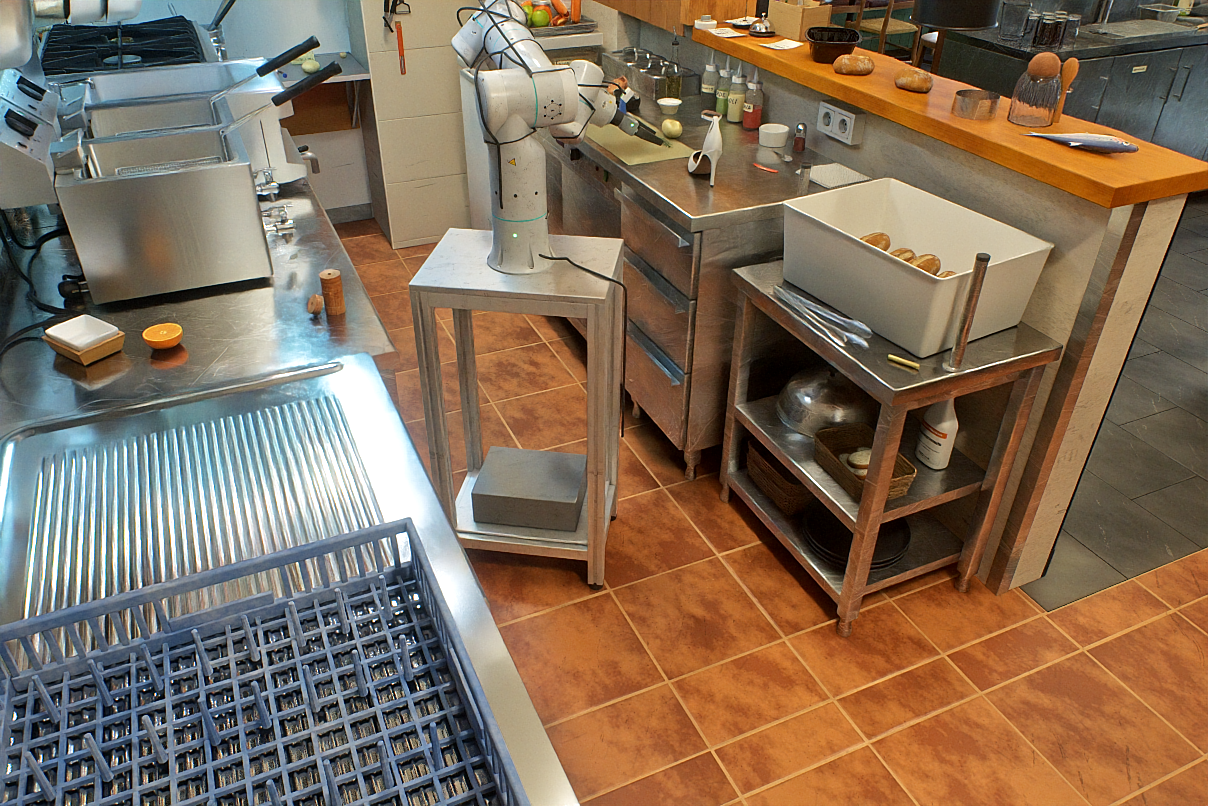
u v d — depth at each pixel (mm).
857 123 2444
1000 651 2239
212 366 1722
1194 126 4425
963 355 1881
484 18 2110
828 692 2134
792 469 2304
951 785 1930
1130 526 2635
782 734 2035
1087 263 1919
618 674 2173
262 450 1459
